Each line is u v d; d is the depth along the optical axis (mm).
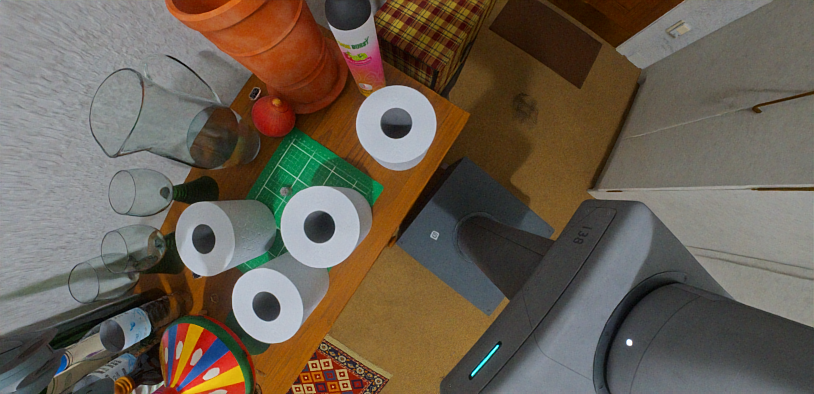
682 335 116
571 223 234
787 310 510
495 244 472
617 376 143
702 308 121
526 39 1123
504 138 1092
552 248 235
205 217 257
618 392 140
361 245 351
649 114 896
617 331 159
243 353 241
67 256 229
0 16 133
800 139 397
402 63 488
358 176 355
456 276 756
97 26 163
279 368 337
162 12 206
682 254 166
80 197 216
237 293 251
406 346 1027
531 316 193
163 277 346
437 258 760
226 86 353
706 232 680
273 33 200
